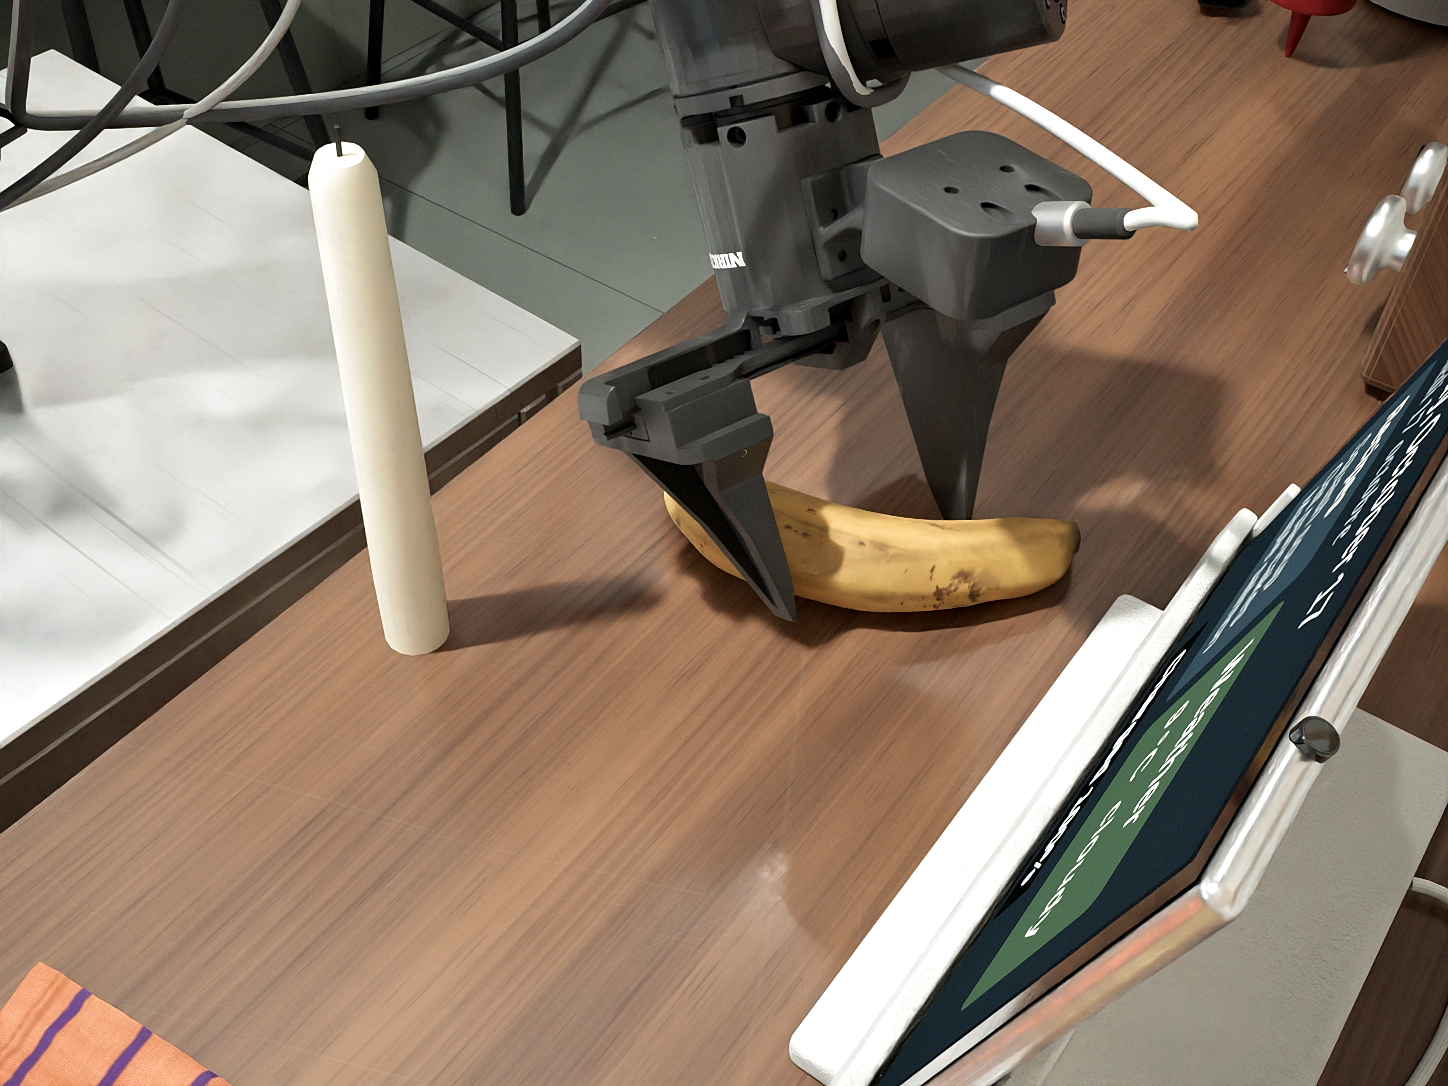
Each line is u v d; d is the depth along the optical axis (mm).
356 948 415
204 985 406
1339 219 682
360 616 498
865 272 446
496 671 484
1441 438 299
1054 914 305
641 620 501
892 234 393
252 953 413
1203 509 547
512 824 444
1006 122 731
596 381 435
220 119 591
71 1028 390
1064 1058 387
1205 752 283
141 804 445
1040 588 505
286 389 646
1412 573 261
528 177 2169
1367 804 445
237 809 445
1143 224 355
